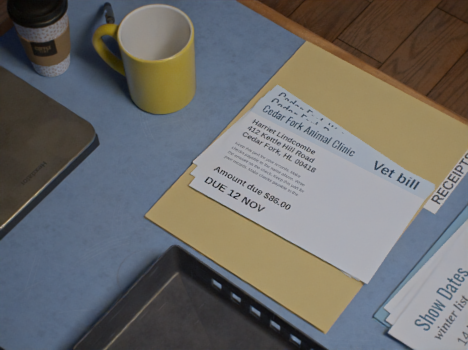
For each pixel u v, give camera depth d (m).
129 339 1.048
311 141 1.165
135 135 1.188
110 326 1.034
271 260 1.091
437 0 2.529
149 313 1.063
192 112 1.204
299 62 1.233
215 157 1.157
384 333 1.049
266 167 1.148
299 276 1.080
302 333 1.001
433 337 1.034
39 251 1.110
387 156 1.158
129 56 1.127
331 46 1.251
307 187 1.133
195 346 1.042
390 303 1.058
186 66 1.151
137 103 1.200
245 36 1.264
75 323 1.063
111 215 1.132
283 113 1.187
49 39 1.173
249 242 1.103
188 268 1.072
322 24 2.498
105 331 1.030
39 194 1.126
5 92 1.188
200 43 1.260
